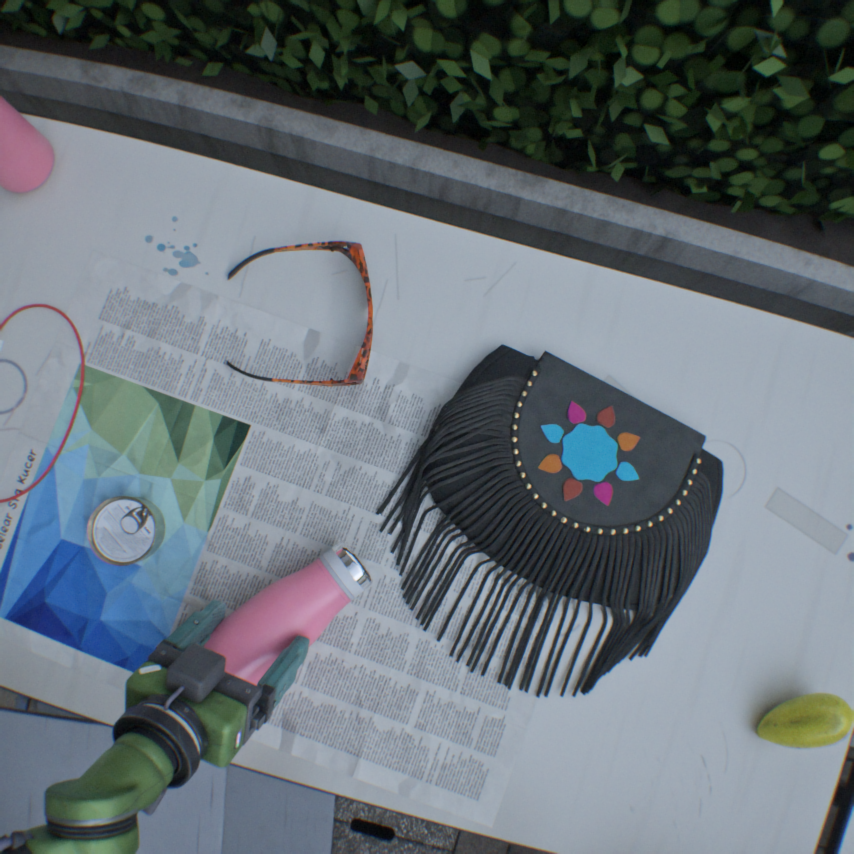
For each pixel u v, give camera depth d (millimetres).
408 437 740
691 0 652
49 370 745
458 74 844
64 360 746
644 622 720
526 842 708
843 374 748
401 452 739
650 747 716
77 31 1034
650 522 684
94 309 751
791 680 722
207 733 538
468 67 885
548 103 903
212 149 1213
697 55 721
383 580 729
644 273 1220
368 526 733
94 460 738
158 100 1064
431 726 717
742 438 742
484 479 694
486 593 728
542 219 1088
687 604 728
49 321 750
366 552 731
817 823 709
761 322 752
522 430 694
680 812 711
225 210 760
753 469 739
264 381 745
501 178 1053
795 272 1043
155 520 704
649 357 749
